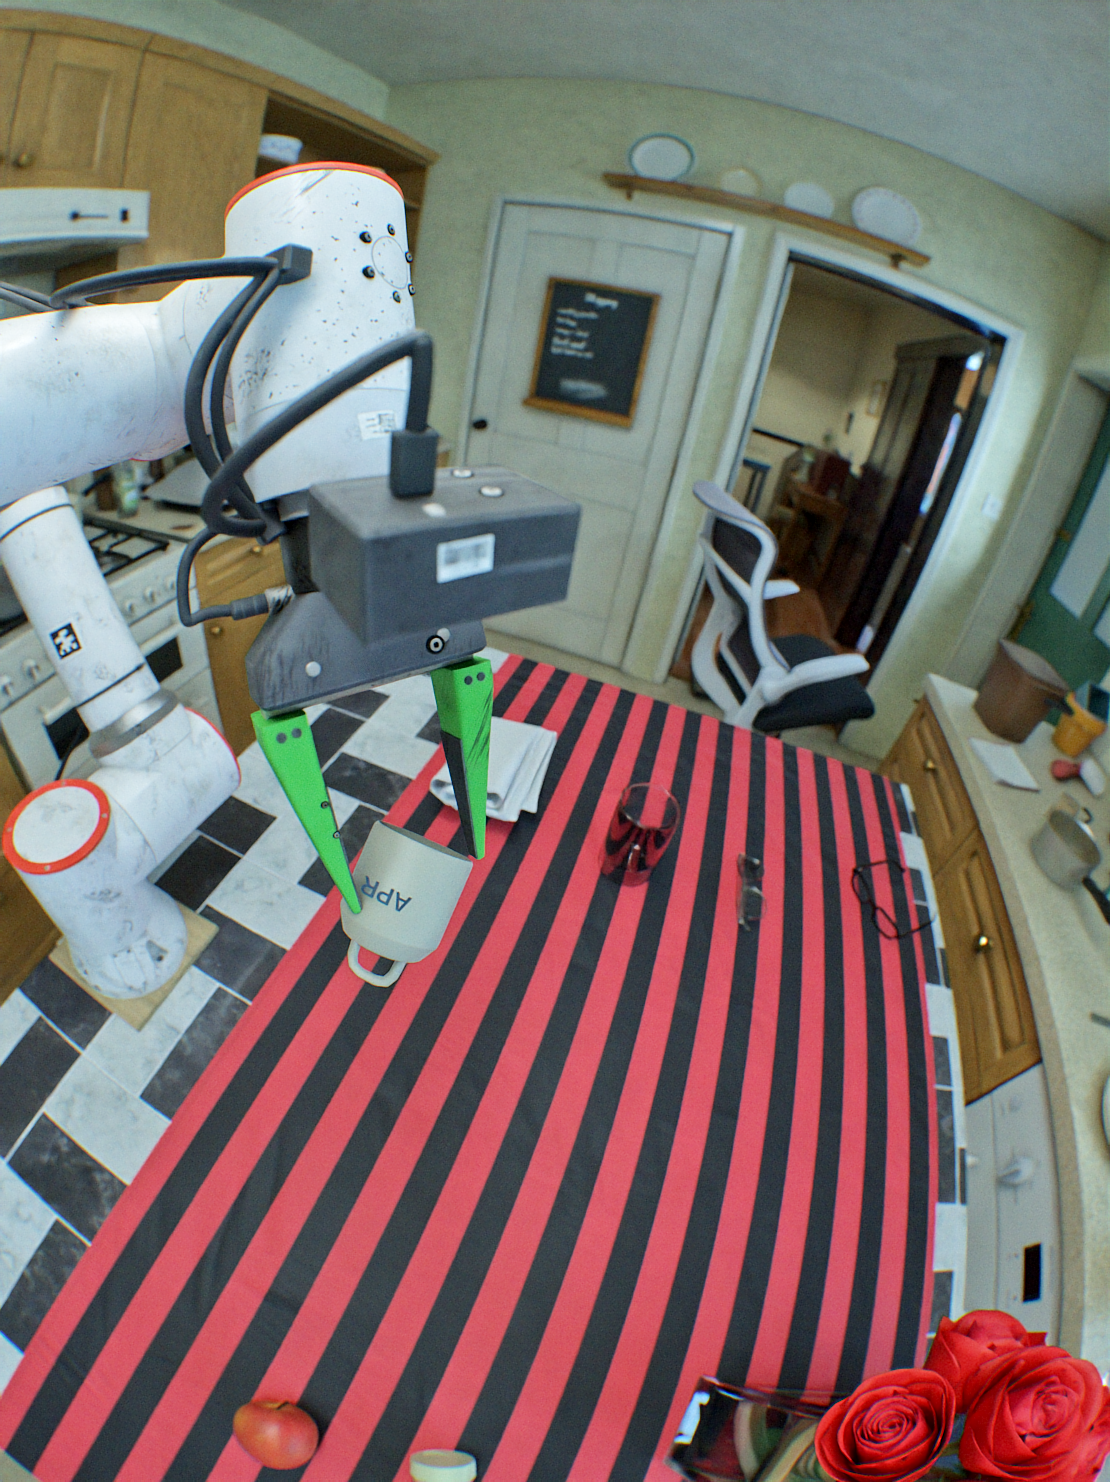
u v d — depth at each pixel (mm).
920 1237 367
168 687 1248
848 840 877
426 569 137
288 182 140
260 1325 263
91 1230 276
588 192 1598
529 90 1369
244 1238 326
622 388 2025
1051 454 1507
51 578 403
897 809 964
